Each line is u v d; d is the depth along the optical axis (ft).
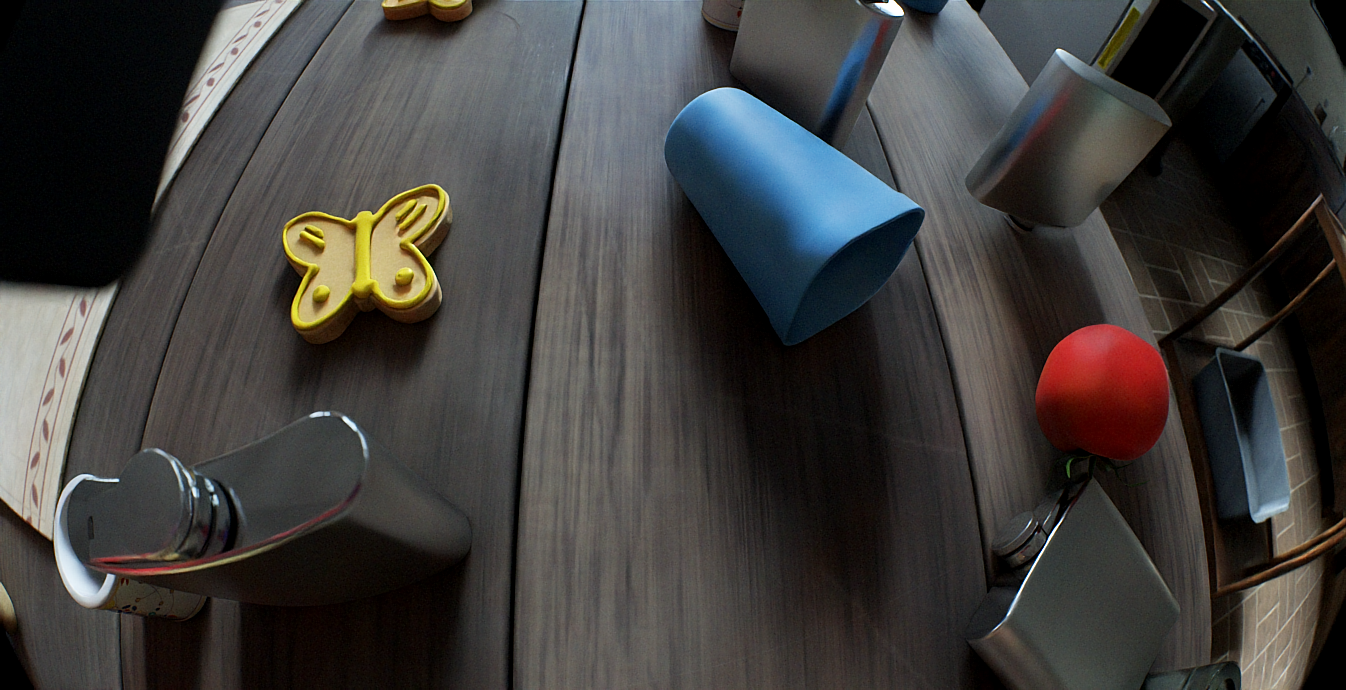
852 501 0.636
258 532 0.269
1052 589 0.522
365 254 0.673
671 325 0.723
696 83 0.975
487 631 0.521
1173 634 0.557
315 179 0.779
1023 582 0.525
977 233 0.884
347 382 0.631
